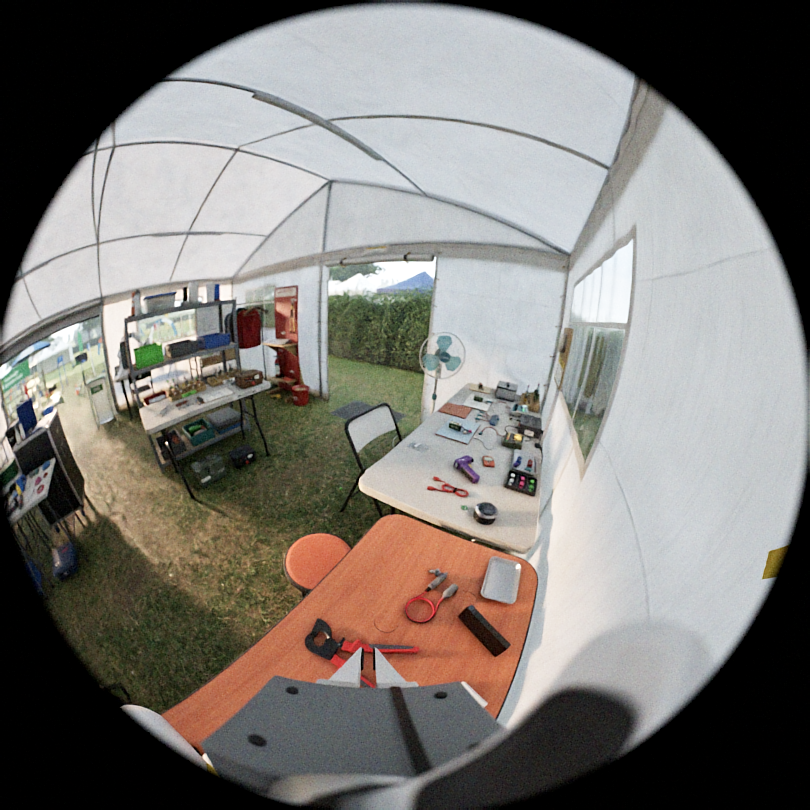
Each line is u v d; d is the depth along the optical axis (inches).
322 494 74.82
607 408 23.04
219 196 69.80
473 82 10.99
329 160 64.25
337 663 14.04
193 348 71.85
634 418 15.79
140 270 79.29
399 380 190.27
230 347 85.82
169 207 54.05
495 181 44.09
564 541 23.92
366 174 76.80
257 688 9.58
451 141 31.80
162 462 66.88
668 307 10.36
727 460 4.03
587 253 38.27
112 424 85.13
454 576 24.91
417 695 2.61
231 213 88.40
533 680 10.69
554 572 22.20
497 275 80.35
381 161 57.39
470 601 21.69
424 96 17.50
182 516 53.00
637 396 15.86
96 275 48.21
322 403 141.05
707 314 5.77
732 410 4.08
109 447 67.53
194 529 50.58
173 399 60.92
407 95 18.00
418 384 185.79
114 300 76.81
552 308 74.78
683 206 4.55
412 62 8.71
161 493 57.74
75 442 57.14
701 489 5.57
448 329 97.37
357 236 102.21
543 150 21.61
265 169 68.16
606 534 14.79
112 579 22.02
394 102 20.94
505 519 33.53
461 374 101.22
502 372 92.48
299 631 16.81
